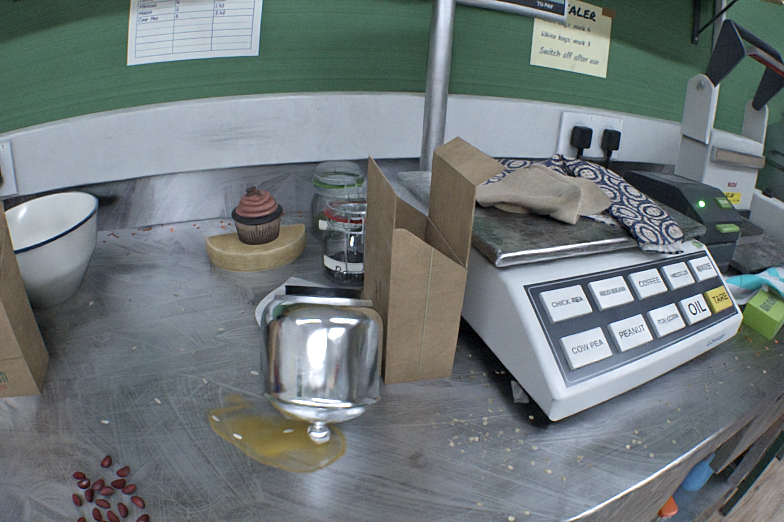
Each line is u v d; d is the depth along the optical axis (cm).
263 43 60.3
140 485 24.7
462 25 69.3
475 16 69.2
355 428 33.3
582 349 34.5
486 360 42.0
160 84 57.0
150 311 44.0
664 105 92.4
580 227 44.0
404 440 32.6
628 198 49.2
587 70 81.0
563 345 34.4
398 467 30.1
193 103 55.4
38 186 49.8
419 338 36.7
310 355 27.6
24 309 29.7
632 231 42.9
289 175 69.0
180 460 27.7
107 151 52.8
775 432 77.0
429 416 35.1
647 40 82.7
